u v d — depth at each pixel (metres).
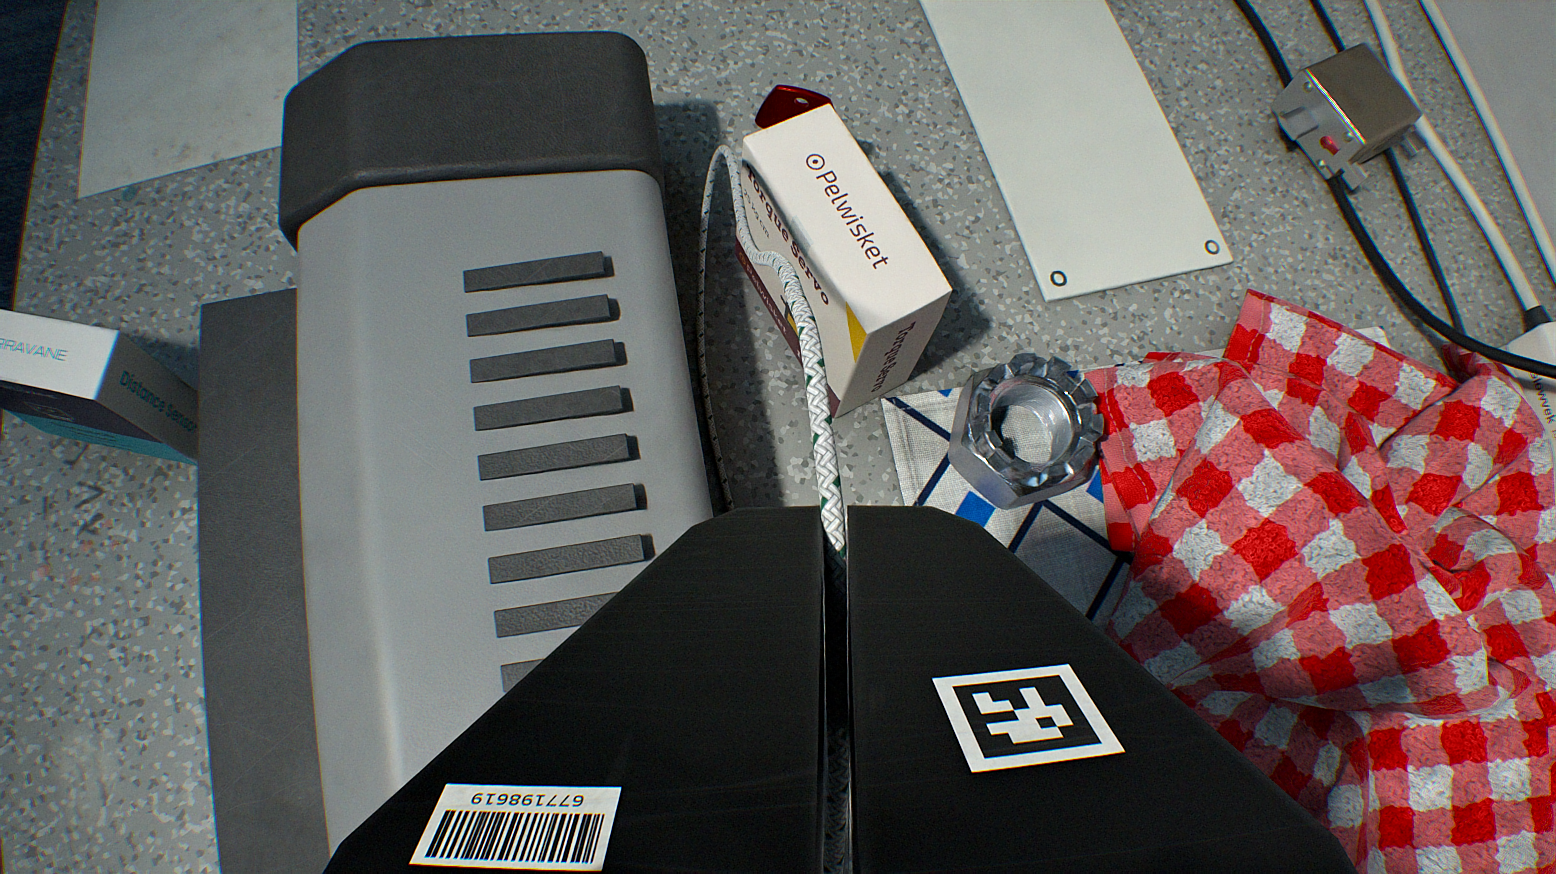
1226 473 0.291
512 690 0.081
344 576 0.236
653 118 0.303
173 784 0.281
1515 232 0.414
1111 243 0.378
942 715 0.076
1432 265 0.396
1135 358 0.366
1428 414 0.321
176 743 0.285
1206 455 0.299
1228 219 0.392
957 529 0.108
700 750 0.073
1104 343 0.366
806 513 0.113
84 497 0.306
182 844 0.275
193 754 0.285
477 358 0.257
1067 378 0.332
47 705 0.282
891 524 0.110
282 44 0.373
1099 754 0.071
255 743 0.255
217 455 0.280
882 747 0.073
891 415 0.346
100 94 0.357
